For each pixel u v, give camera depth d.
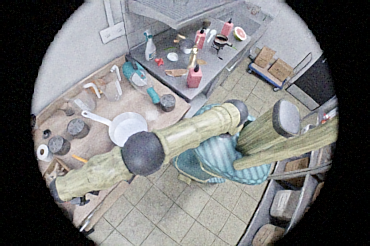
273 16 1.968
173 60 1.054
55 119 0.741
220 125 0.404
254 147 0.551
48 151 0.610
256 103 2.222
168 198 1.413
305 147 0.257
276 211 1.263
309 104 2.344
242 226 1.375
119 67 0.996
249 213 1.449
